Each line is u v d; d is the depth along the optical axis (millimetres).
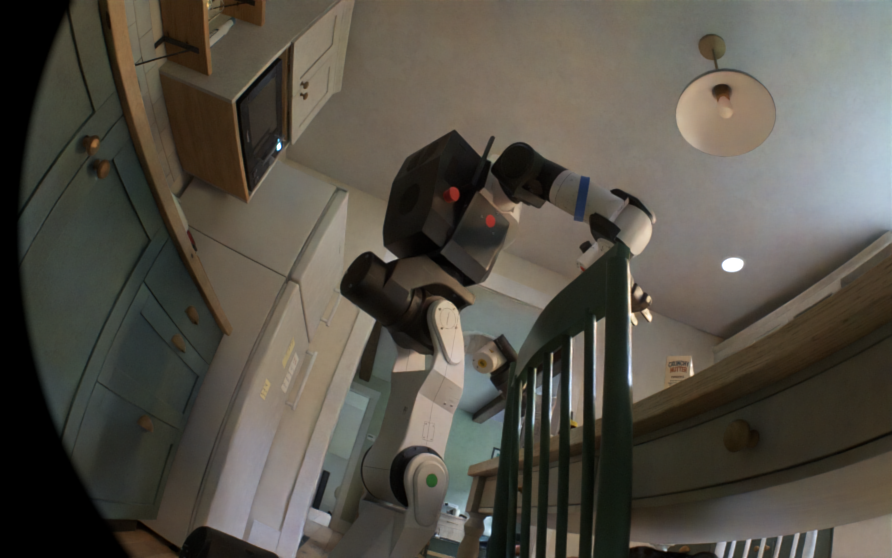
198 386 1205
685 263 2848
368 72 2191
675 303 3208
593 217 1017
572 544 2226
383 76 2198
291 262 1678
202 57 1152
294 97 1673
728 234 2568
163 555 805
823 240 2417
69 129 404
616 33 1802
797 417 359
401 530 742
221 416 1260
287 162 2827
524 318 3796
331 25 1708
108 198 569
